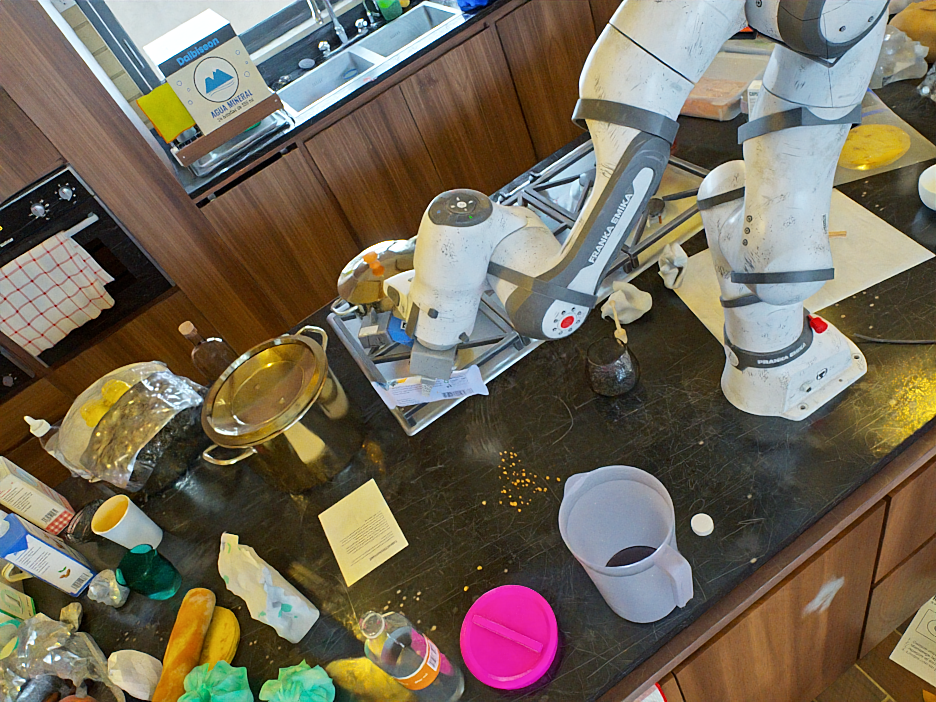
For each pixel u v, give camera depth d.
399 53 2.768
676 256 1.301
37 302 2.444
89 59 2.428
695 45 0.632
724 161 1.558
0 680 1.128
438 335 0.807
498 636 0.980
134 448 1.316
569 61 3.079
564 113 3.214
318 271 3.021
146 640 1.236
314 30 3.050
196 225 2.654
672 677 0.966
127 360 2.807
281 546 1.269
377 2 3.121
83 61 2.201
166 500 1.469
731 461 1.060
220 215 2.679
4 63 2.108
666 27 0.624
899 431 0.997
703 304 1.294
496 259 0.769
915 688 1.534
